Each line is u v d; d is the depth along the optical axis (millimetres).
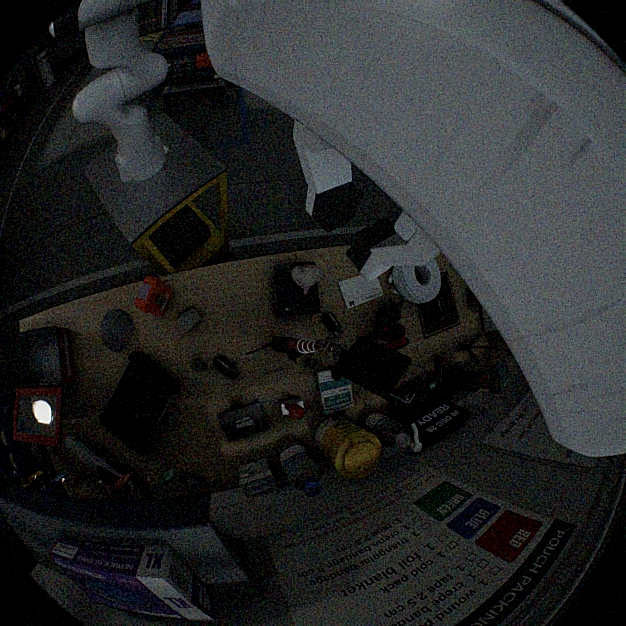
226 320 542
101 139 1105
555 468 239
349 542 293
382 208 1828
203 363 492
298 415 482
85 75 903
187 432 472
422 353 711
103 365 421
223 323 539
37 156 795
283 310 551
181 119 1367
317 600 167
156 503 209
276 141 1608
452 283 799
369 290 672
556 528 117
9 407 231
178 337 499
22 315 790
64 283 981
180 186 593
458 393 732
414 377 690
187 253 1074
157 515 183
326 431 526
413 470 469
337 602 160
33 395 262
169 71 692
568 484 179
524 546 130
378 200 1828
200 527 178
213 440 489
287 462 458
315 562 254
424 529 274
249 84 57
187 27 637
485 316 807
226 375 512
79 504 147
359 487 465
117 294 456
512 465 328
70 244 1012
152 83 289
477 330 821
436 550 216
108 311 443
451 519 271
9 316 717
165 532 165
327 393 567
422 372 702
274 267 561
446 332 757
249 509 430
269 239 1490
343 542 296
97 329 426
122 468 373
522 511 200
